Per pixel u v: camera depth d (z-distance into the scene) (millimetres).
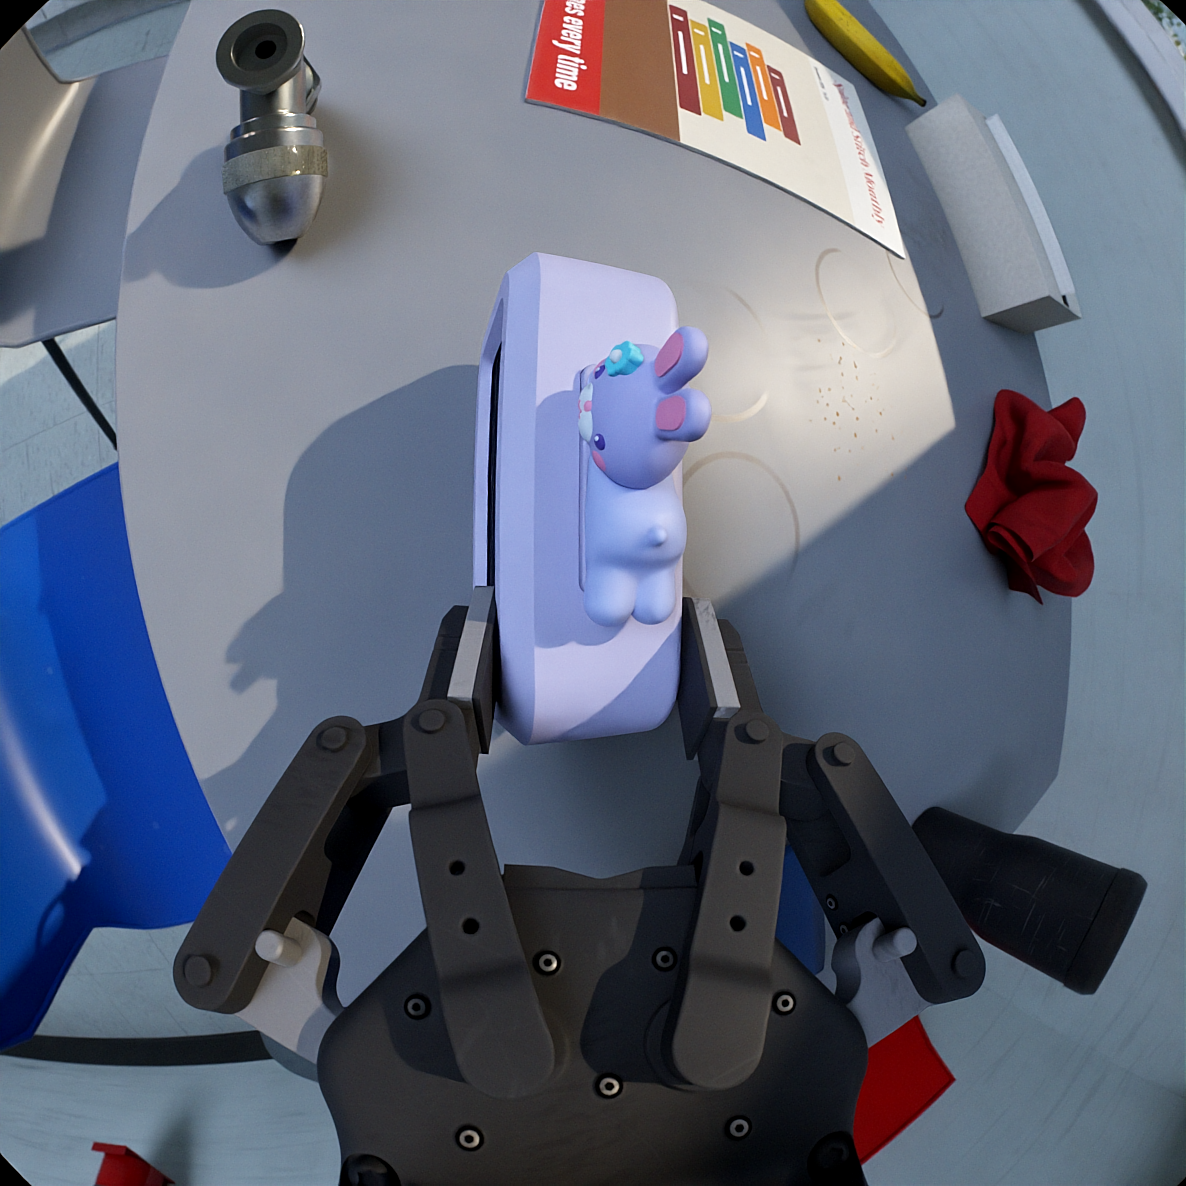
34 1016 135
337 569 157
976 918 215
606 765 199
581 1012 53
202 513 136
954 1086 425
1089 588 418
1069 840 458
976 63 260
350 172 140
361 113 136
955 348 286
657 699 118
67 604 297
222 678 142
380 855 166
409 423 162
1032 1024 455
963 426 289
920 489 268
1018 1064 400
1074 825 452
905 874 69
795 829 95
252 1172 357
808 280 227
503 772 183
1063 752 473
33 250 216
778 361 220
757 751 88
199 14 82
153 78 217
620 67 174
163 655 133
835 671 245
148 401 123
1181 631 306
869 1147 344
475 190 160
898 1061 447
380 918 167
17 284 213
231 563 142
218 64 61
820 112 229
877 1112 389
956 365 286
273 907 55
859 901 74
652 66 180
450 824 67
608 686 112
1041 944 168
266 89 78
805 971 59
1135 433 319
